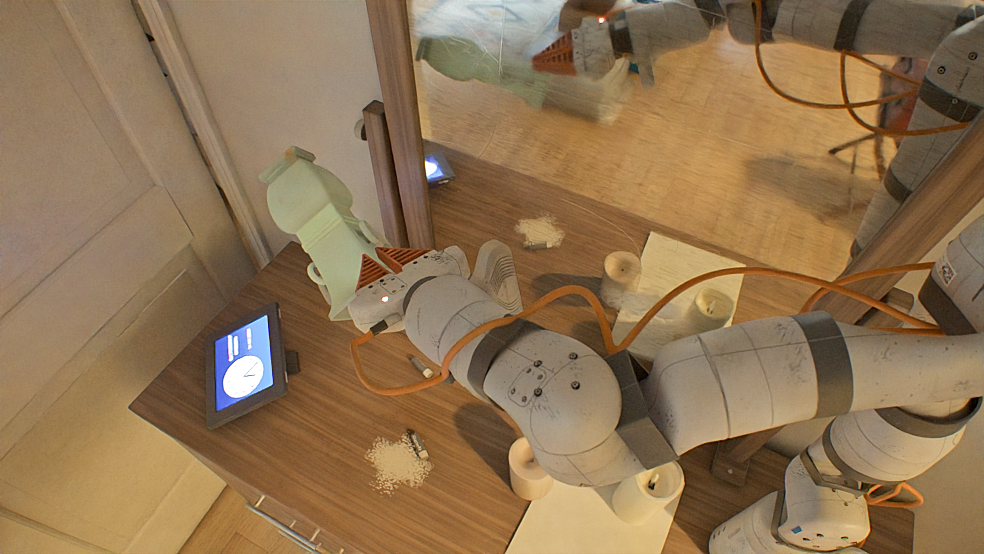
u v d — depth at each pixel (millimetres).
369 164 930
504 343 369
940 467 829
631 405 332
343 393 1000
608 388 321
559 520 879
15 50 730
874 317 586
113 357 1110
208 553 1568
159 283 1173
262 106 944
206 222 1234
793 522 621
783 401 309
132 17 883
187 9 842
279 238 1297
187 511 1534
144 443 1282
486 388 361
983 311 311
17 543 1006
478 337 393
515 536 860
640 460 343
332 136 919
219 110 1014
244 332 1010
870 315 591
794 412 313
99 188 949
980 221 320
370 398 998
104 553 1260
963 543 950
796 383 306
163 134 1037
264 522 1637
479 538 858
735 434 326
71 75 829
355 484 899
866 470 487
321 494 885
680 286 427
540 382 325
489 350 373
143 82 953
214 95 985
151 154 1027
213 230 1264
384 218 882
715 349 324
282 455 921
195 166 1144
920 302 372
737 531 770
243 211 1242
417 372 1037
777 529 653
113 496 1235
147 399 966
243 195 1203
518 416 328
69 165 879
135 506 1319
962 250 326
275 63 846
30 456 985
